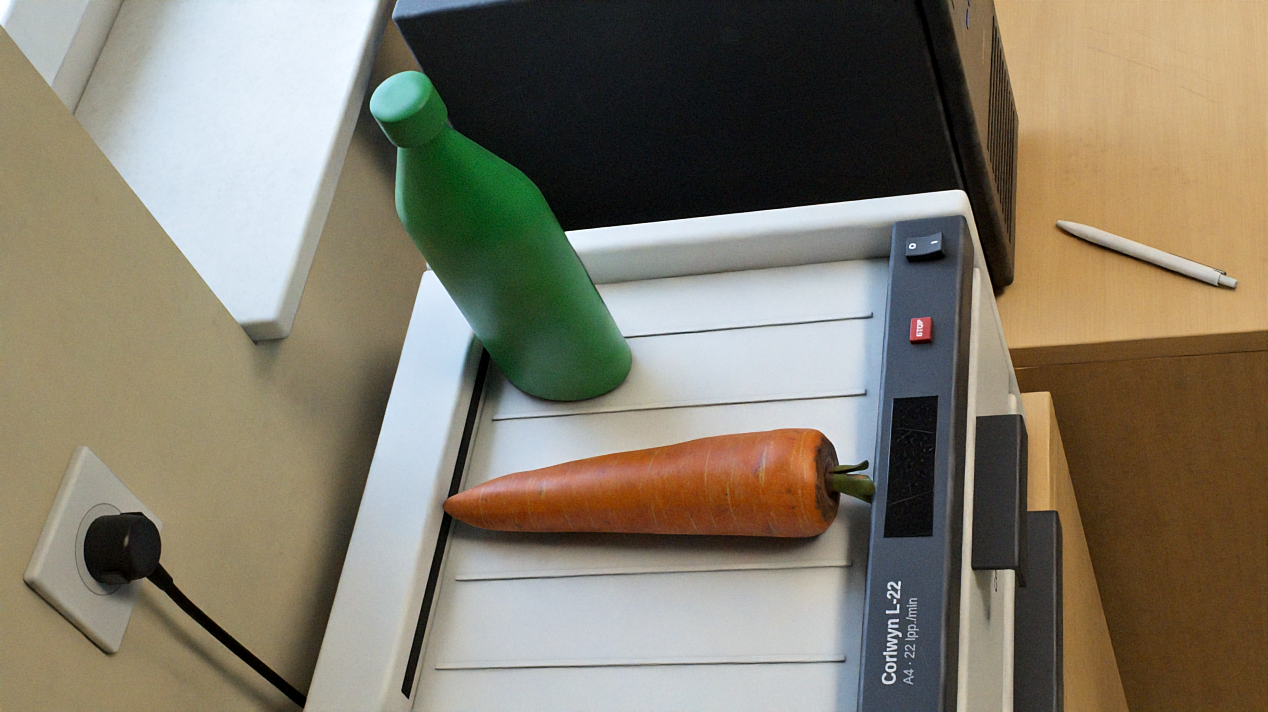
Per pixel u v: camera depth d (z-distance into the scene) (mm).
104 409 1022
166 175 1277
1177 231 1329
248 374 1166
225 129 1289
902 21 1133
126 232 1054
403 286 1384
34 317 972
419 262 1413
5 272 953
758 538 1017
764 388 1080
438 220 990
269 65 1318
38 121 988
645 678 985
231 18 1368
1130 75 1435
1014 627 1106
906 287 1050
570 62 1203
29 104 982
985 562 983
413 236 1018
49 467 974
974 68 1210
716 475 982
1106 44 1463
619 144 1261
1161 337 1279
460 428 1111
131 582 1020
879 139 1221
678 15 1155
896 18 1132
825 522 978
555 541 1060
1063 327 1309
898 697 895
